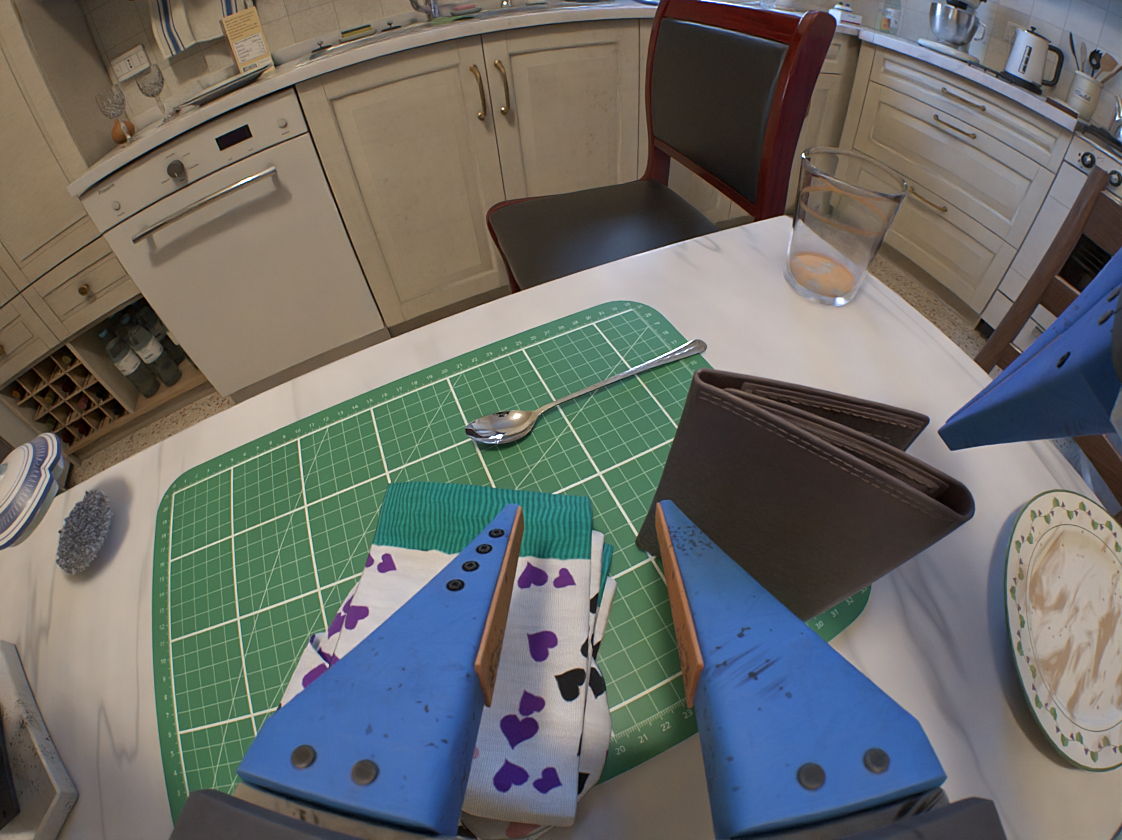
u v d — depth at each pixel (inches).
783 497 4.54
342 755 2.25
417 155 40.28
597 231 36.13
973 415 3.96
